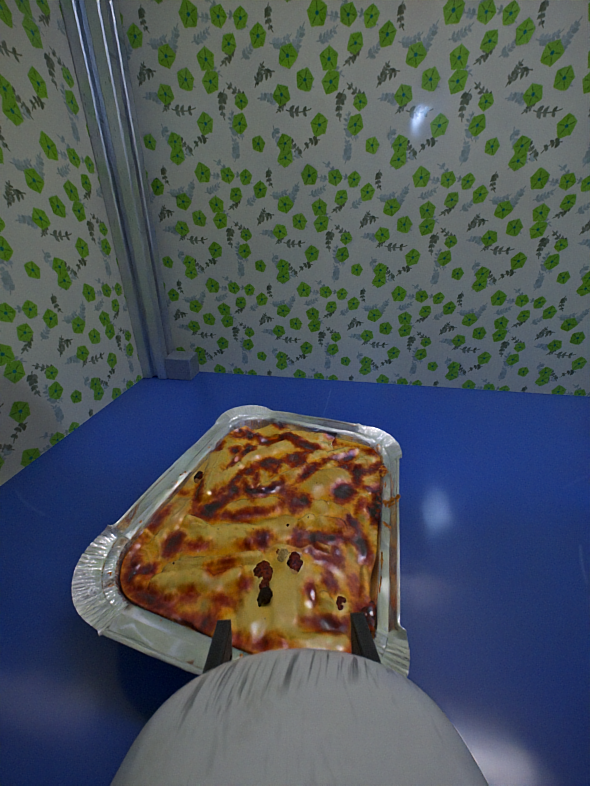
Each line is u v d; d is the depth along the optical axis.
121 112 0.327
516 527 0.240
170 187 0.384
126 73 0.331
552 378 0.453
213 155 0.364
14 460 0.273
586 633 0.175
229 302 0.444
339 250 0.399
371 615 0.145
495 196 0.358
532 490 0.277
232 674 0.061
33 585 0.189
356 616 0.092
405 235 0.385
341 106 0.334
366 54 0.314
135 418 0.365
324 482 0.226
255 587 0.157
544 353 0.437
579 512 0.256
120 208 0.371
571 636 0.174
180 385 0.451
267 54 0.320
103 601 0.144
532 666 0.160
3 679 0.149
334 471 0.237
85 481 0.270
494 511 0.253
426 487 0.276
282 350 0.471
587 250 0.375
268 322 0.452
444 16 0.297
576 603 0.190
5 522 0.229
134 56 0.330
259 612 0.147
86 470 0.282
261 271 0.420
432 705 0.061
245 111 0.343
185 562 0.166
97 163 0.345
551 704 0.148
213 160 0.367
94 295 0.357
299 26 0.309
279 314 0.445
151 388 0.439
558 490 0.278
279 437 0.279
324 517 0.197
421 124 0.335
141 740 0.057
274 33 0.313
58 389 0.315
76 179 0.321
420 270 0.402
